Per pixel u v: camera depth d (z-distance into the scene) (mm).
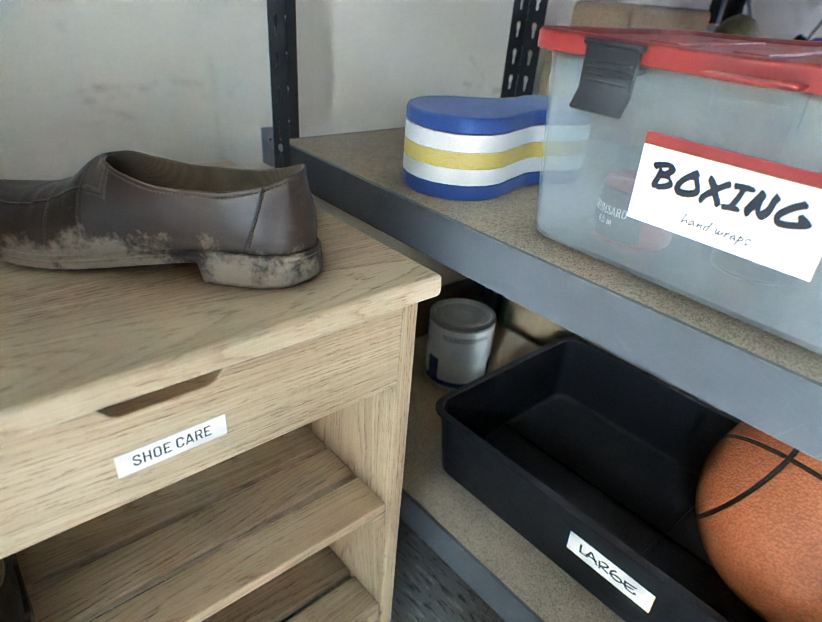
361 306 443
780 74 336
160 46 656
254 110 758
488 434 871
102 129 654
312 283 459
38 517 369
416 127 585
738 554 577
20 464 346
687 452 843
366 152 730
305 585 734
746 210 383
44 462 355
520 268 505
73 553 553
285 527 597
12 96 593
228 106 734
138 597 521
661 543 729
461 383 957
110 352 358
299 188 422
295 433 717
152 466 408
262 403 449
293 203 420
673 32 549
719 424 800
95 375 338
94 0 603
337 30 786
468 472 756
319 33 771
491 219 563
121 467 391
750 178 375
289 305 426
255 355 398
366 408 608
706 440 818
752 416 393
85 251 437
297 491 639
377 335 502
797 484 543
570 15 1069
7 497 350
